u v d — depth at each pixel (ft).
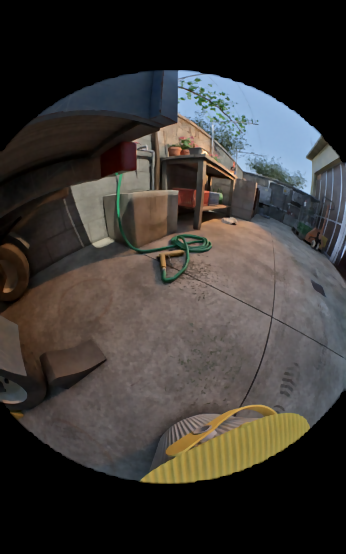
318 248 4.879
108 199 2.699
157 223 3.170
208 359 1.142
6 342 0.233
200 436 0.205
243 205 6.370
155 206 2.840
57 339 1.141
